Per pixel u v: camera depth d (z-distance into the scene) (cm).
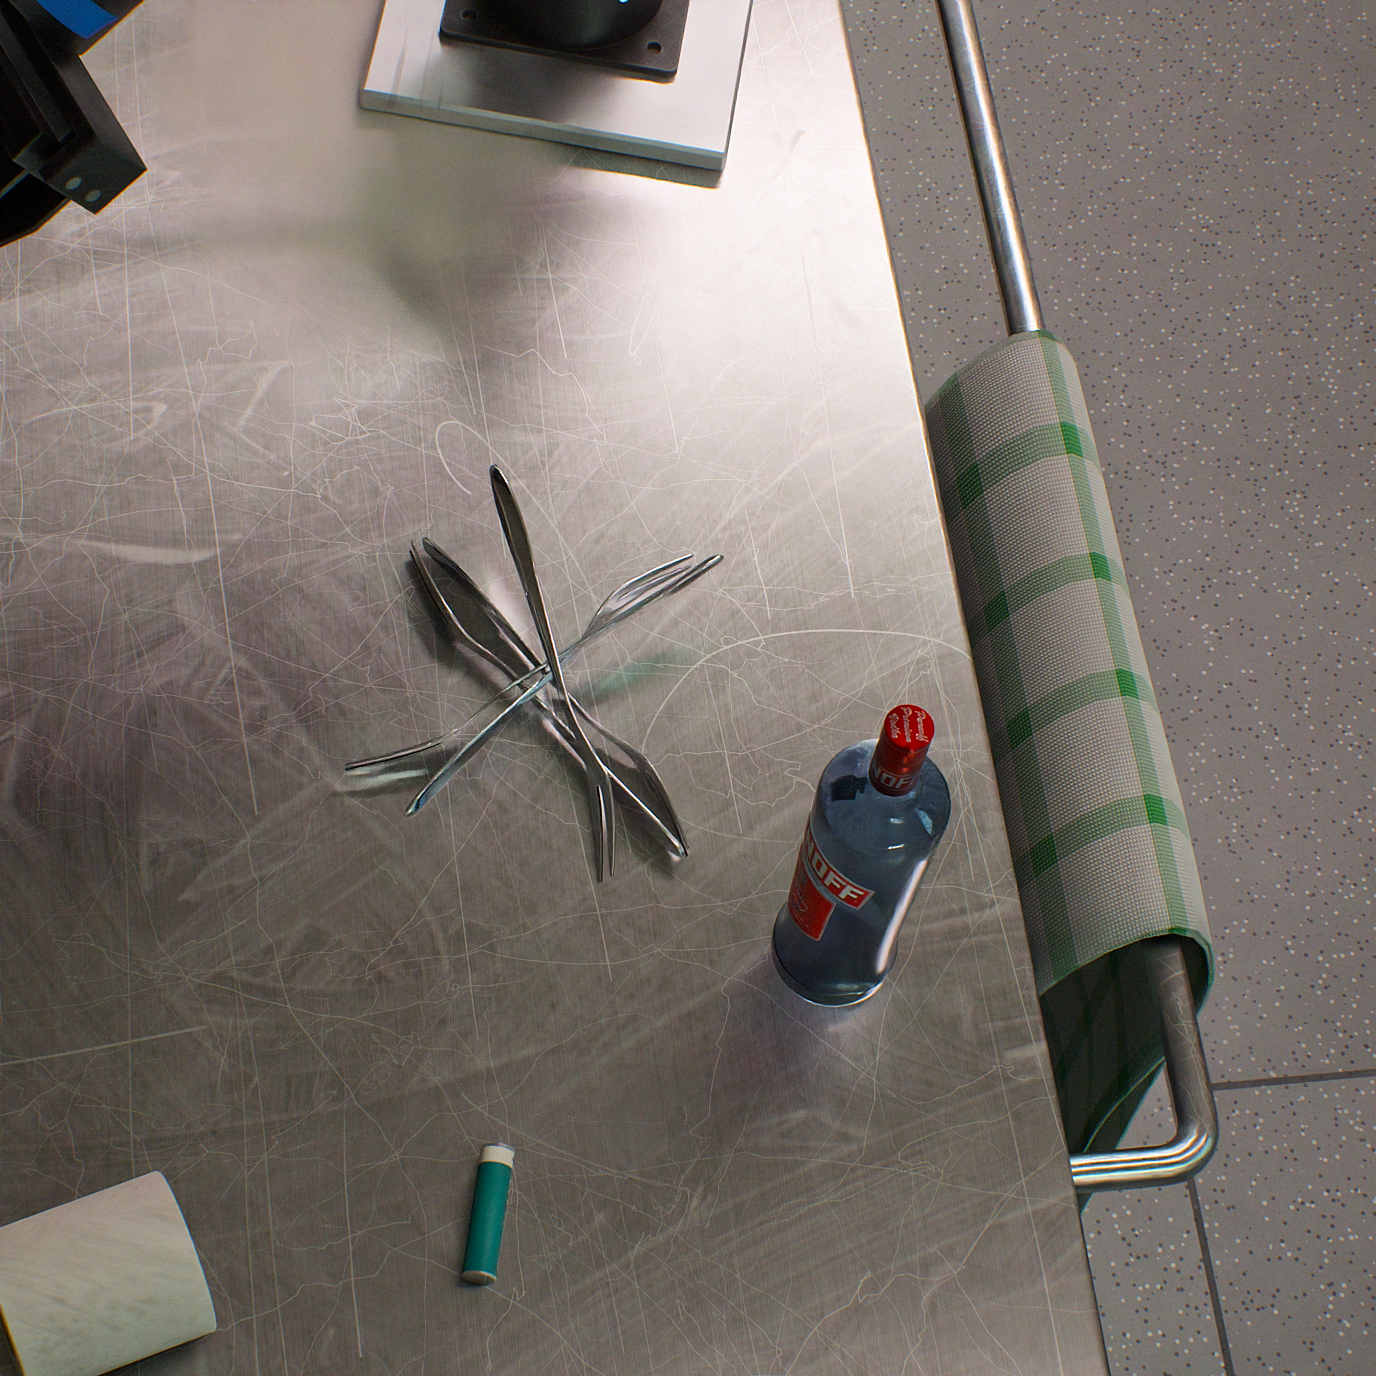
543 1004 104.8
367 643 110.5
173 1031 103.0
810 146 122.8
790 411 116.9
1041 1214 103.0
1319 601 223.1
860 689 111.6
